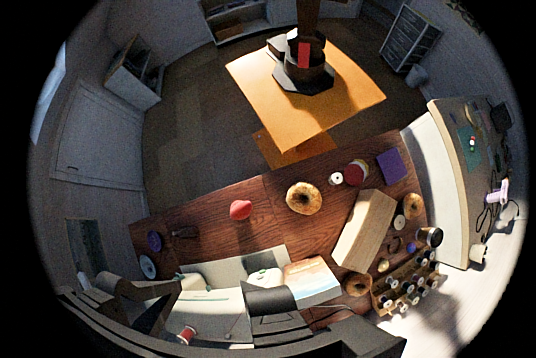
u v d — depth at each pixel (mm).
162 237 454
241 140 1266
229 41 1431
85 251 383
